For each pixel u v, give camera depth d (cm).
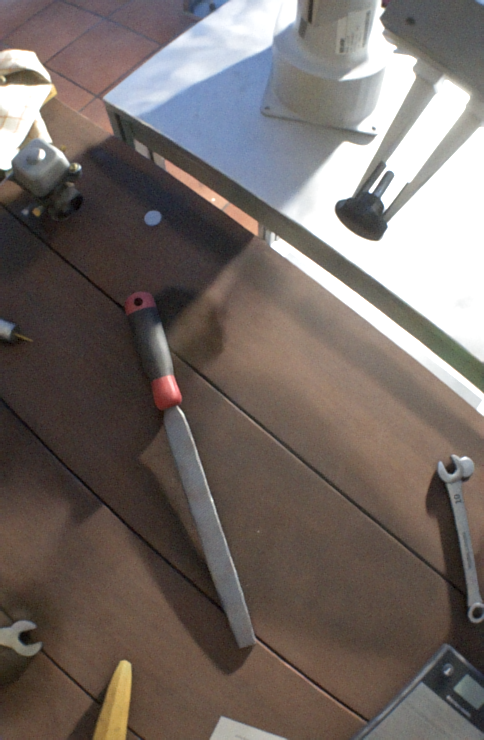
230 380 50.2
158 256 53.7
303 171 55.6
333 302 51.9
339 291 122.1
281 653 43.6
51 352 51.4
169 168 161.5
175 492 47.6
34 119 57.1
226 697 42.7
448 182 55.0
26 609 44.9
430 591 44.5
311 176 55.4
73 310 52.5
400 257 52.7
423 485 47.1
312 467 47.8
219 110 58.2
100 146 57.7
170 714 42.3
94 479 48.1
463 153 56.1
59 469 48.4
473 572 44.2
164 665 43.6
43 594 45.4
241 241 53.9
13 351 51.6
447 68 31.7
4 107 55.0
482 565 44.9
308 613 44.5
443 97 58.4
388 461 47.8
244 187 55.4
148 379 50.4
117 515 47.9
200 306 52.0
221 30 62.0
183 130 57.5
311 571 45.5
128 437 49.0
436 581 44.7
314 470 47.7
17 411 50.0
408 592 44.6
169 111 58.4
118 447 48.8
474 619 42.9
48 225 55.1
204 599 45.1
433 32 29.9
